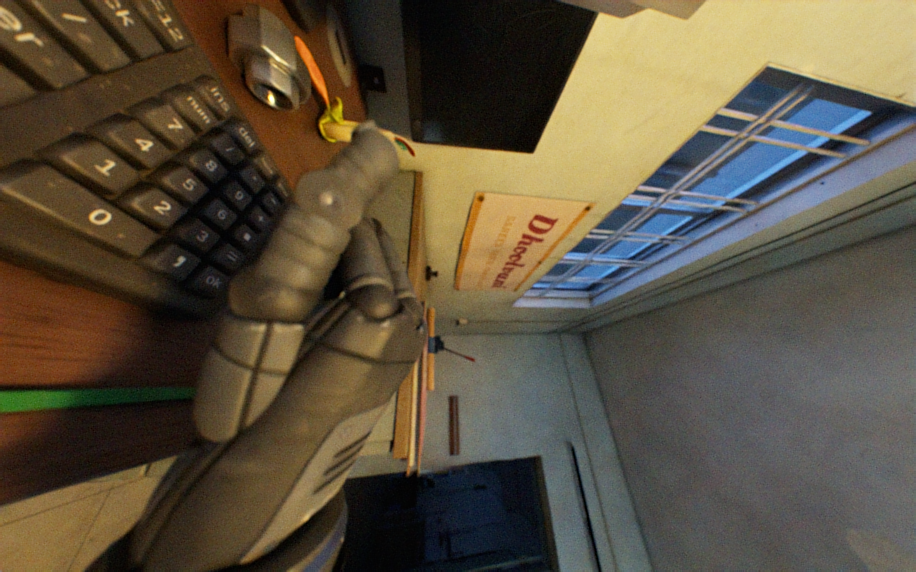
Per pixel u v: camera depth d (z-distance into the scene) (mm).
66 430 77
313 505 59
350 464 71
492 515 4364
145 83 84
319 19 217
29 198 60
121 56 74
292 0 178
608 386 2367
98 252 76
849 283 1009
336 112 228
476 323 2094
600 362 2486
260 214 135
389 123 452
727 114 552
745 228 909
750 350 1318
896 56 389
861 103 597
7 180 57
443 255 936
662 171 2409
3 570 411
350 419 58
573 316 2011
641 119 467
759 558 1266
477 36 238
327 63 255
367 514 2868
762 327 1272
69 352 77
